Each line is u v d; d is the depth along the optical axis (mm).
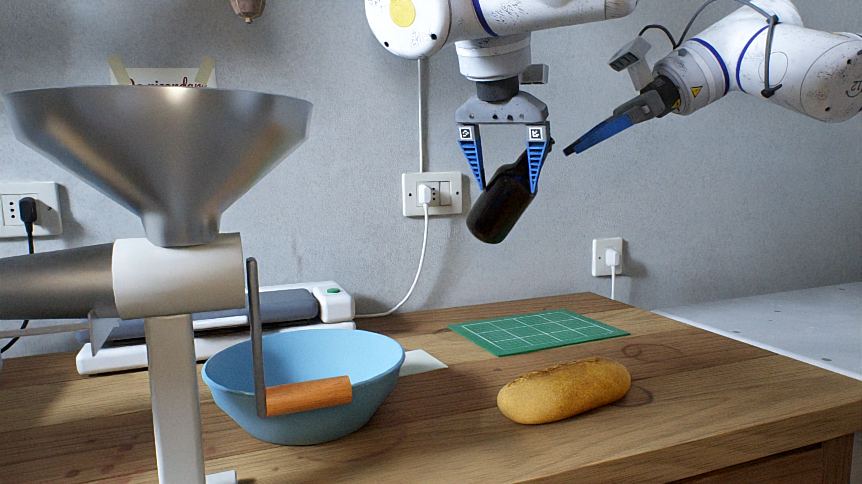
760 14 811
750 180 1353
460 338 905
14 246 849
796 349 912
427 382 724
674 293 1314
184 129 333
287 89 957
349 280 1037
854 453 807
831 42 692
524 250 1159
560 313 1029
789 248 1428
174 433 429
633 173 1230
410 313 1064
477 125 813
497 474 507
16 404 681
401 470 517
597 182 1200
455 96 1064
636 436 572
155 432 426
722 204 1331
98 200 880
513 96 752
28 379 763
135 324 768
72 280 383
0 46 812
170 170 356
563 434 579
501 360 800
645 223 1259
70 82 847
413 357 815
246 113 352
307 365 706
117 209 890
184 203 387
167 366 421
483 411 636
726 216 1340
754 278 1398
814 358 869
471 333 918
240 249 421
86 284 385
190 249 411
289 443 558
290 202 982
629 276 1262
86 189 872
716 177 1314
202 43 903
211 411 650
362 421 583
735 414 616
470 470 514
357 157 1014
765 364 764
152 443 577
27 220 822
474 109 780
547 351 834
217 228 425
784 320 1076
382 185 1036
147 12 871
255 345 447
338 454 548
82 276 385
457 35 580
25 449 570
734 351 818
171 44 888
